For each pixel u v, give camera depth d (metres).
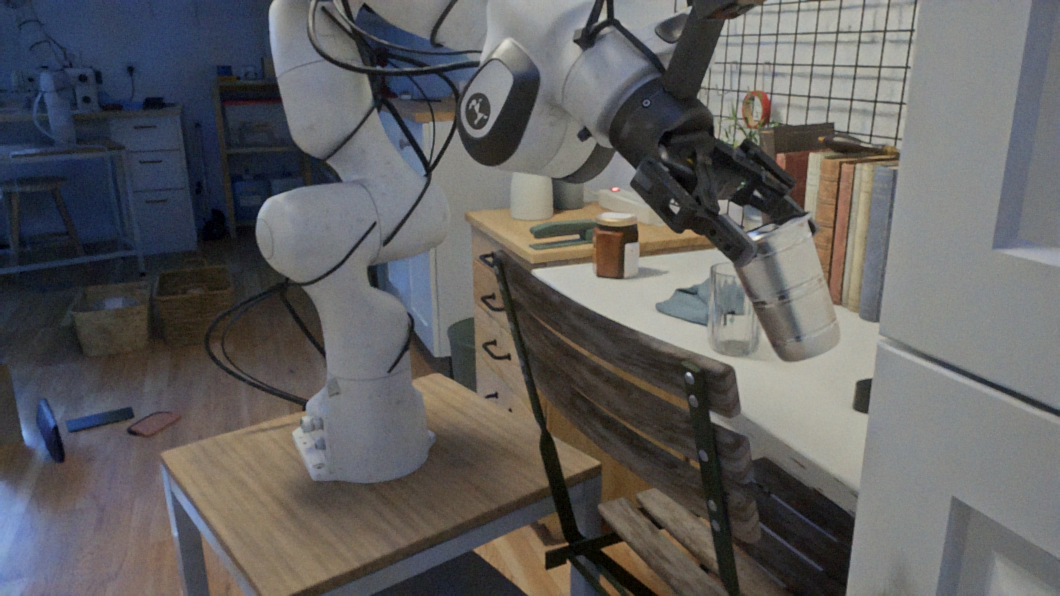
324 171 4.612
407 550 0.937
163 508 1.906
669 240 1.624
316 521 0.984
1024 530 0.361
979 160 0.360
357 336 1.023
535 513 1.057
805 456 0.733
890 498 0.435
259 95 4.818
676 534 1.036
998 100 0.348
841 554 0.990
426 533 0.957
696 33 0.600
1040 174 0.341
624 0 1.938
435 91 3.668
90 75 4.087
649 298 1.186
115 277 3.861
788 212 0.635
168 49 4.581
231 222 4.602
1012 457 0.362
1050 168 0.337
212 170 4.838
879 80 1.200
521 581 1.630
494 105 0.703
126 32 4.485
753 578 0.948
